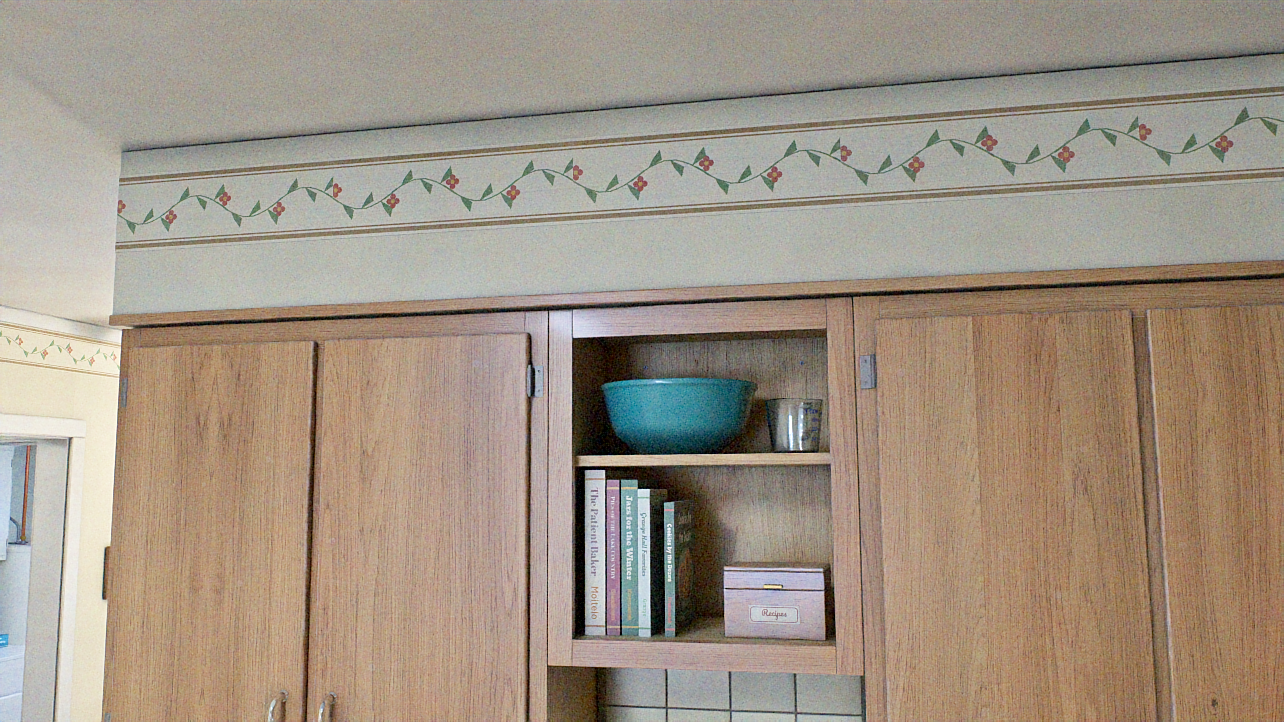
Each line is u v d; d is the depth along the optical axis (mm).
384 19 1259
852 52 1365
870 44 1340
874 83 1472
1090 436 1370
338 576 1576
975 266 1419
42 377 3424
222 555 1623
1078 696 1336
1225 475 1329
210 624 1613
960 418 1408
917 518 1405
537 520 1536
